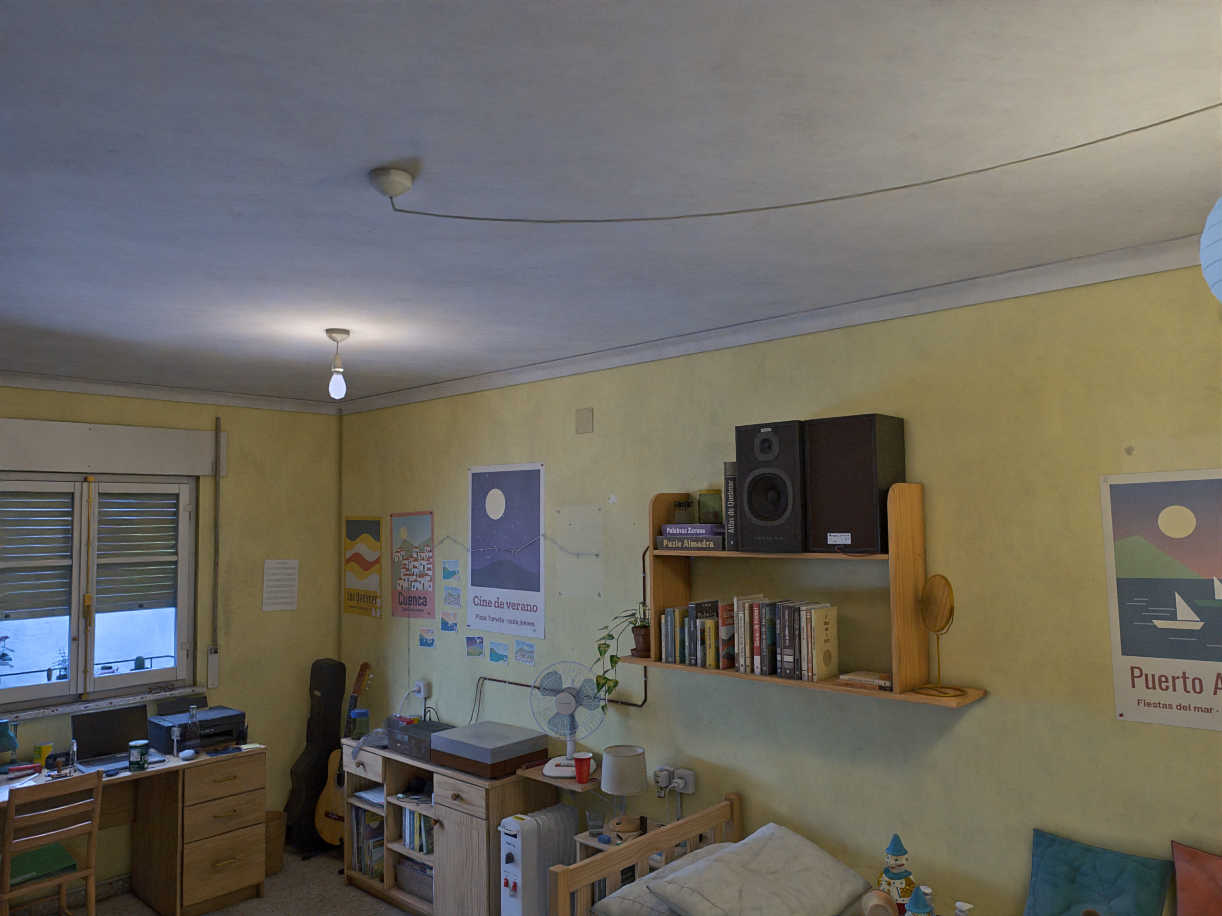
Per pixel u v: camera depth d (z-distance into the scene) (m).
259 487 5.052
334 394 3.331
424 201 2.024
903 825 2.905
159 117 1.590
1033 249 2.455
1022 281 2.691
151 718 4.420
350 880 4.482
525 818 3.619
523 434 4.275
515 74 1.454
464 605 4.543
